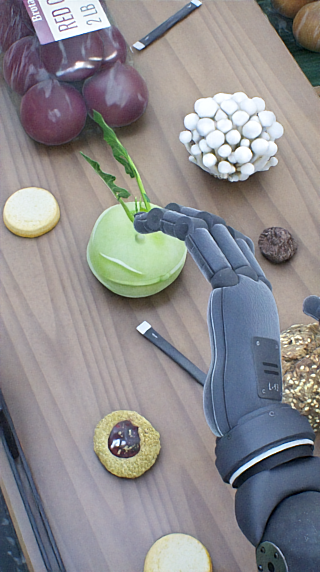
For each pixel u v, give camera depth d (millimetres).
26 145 1083
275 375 633
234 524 857
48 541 849
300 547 559
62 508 865
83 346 951
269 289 664
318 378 887
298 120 1100
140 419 893
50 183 1055
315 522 565
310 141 1084
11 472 883
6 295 981
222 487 875
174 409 915
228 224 1025
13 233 1021
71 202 1041
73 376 934
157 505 866
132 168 927
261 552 578
